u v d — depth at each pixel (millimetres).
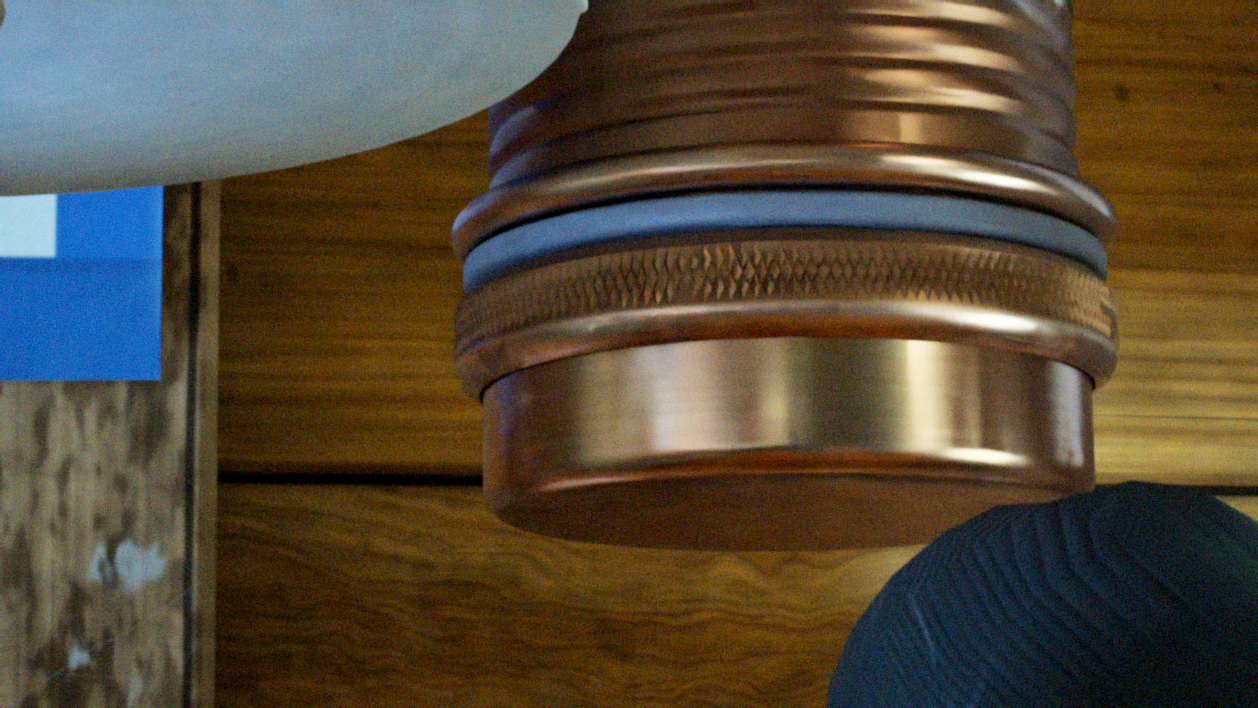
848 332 265
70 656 530
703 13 273
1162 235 732
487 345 279
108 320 432
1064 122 285
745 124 270
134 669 531
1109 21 740
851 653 145
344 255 703
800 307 264
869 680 141
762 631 701
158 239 434
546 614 695
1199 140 738
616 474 269
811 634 703
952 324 267
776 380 265
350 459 696
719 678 698
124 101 253
